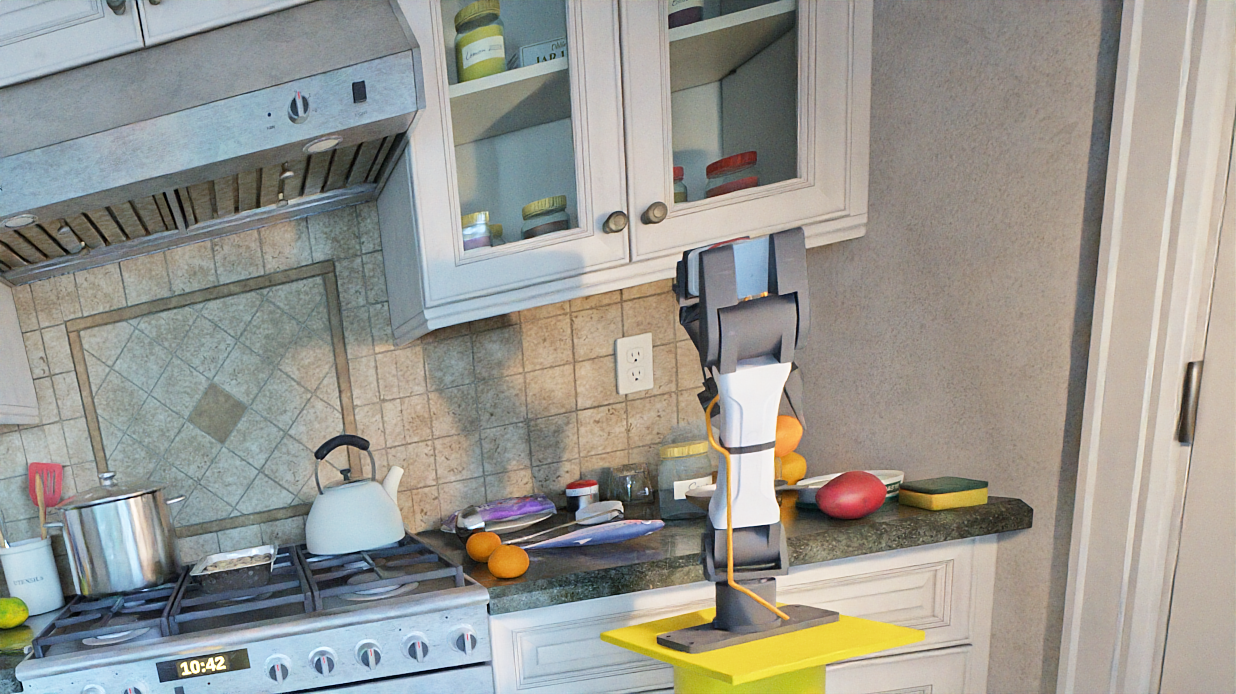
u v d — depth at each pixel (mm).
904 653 1221
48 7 1326
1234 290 852
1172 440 927
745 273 882
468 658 1251
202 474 1843
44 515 1791
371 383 1754
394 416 1768
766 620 979
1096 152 963
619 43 1262
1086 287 1000
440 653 1253
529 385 1725
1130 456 964
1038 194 1039
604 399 1719
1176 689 973
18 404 1674
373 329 1722
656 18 1248
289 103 1172
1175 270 890
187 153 1220
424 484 1804
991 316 1131
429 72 1297
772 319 842
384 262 1679
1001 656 1206
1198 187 860
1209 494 905
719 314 866
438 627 1242
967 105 1114
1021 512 1118
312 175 1439
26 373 1777
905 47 1195
